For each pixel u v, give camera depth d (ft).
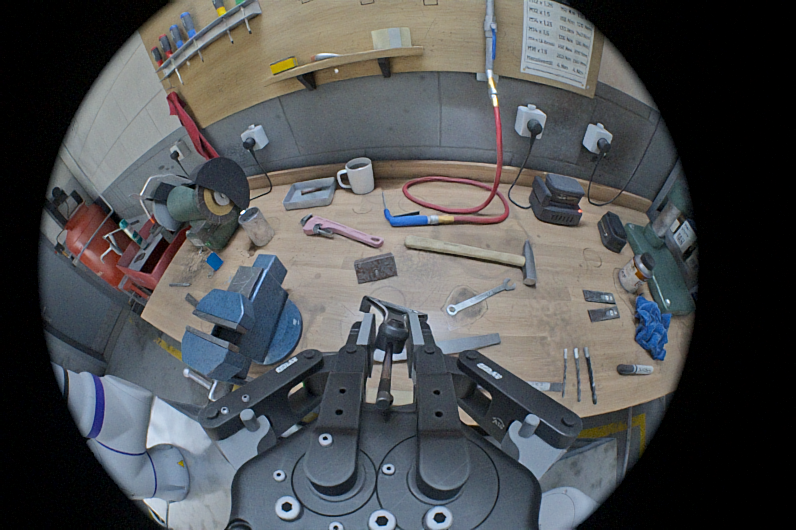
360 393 0.208
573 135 1.393
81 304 4.222
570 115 1.256
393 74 1.510
